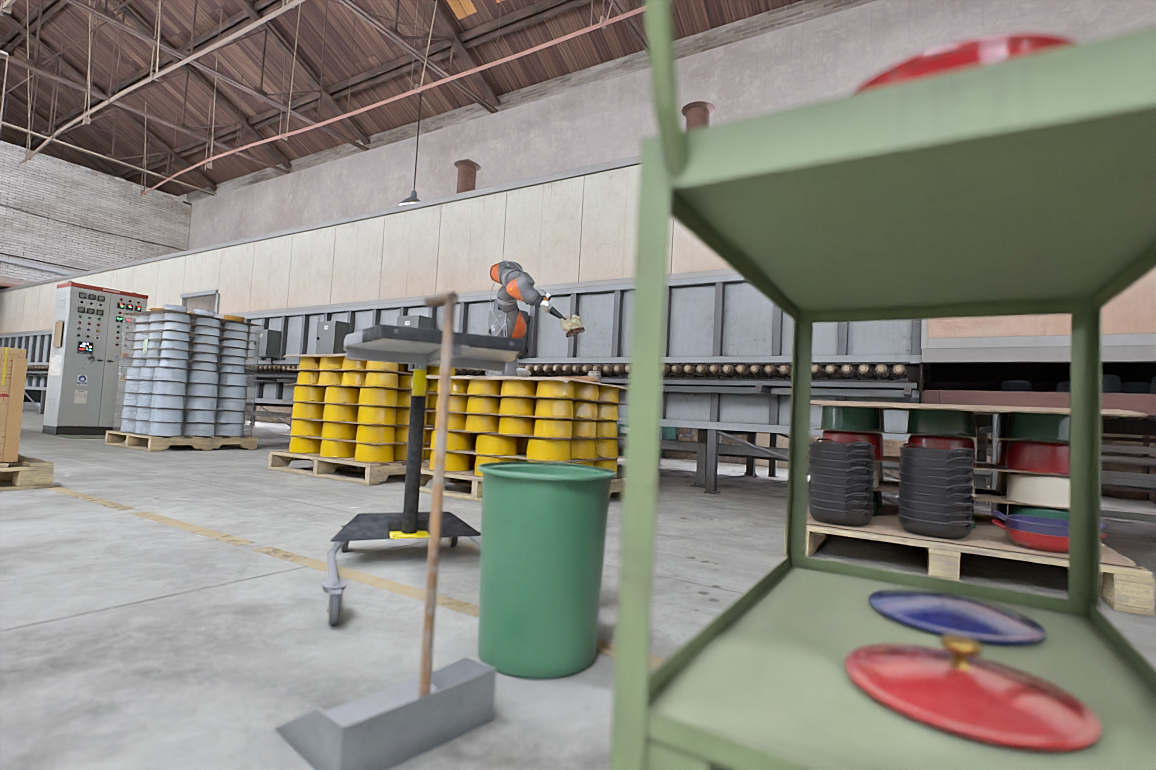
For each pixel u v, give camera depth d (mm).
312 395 4492
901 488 2354
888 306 1148
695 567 2161
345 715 999
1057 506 2345
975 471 3904
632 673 540
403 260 6584
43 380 12020
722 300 4585
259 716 986
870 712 602
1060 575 2348
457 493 3614
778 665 708
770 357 4345
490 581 1222
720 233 763
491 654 1207
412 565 1981
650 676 607
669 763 520
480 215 6019
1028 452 2426
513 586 1186
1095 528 968
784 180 589
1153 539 3394
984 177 558
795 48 8108
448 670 1099
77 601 1476
